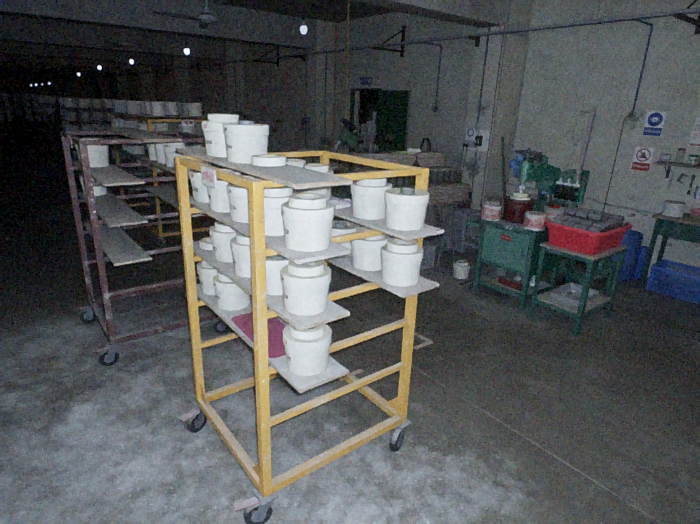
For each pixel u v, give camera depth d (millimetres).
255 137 1792
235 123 1887
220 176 1706
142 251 2997
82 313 3626
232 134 1774
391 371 2235
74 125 8682
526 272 4123
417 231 1852
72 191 3328
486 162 6053
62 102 9092
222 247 2105
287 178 1493
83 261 3503
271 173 1584
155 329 3221
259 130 1789
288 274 1610
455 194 5088
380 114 8095
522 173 4160
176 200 3385
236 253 1937
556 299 3940
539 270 3889
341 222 2314
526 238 4061
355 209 2033
